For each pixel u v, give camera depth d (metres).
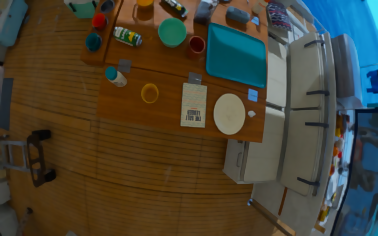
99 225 1.249
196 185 1.501
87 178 1.235
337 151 0.762
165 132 1.426
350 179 0.542
